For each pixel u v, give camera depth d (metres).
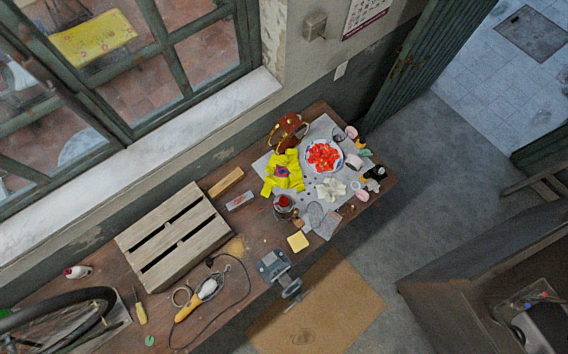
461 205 2.422
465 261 1.637
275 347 2.045
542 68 2.927
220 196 1.513
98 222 1.250
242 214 1.494
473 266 1.409
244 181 1.557
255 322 2.100
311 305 2.142
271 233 1.461
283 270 1.276
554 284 1.366
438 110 2.746
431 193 2.457
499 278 1.374
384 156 2.575
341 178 1.565
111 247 1.432
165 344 1.286
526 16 3.175
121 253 1.422
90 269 1.372
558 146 2.170
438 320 1.680
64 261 1.317
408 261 2.262
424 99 2.788
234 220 1.483
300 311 2.127
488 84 2.854
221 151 1.459
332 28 1.238
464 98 2.795
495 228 2.110
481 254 1.610
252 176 1.567
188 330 1.306
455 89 2.831
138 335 1.298
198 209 1.339
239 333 2.080
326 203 1.516
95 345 1.273
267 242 1.445
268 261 1.333
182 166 1.334
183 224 1.314
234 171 1.502
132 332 1.302
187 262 1.256
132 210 1.351
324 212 1.499
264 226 1.473
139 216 1.440
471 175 2.517
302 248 1.436
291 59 1.223
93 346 1.272
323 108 1.721
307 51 1.253
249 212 1.498
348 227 2.352
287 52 1.165
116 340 1.291
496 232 1.963
